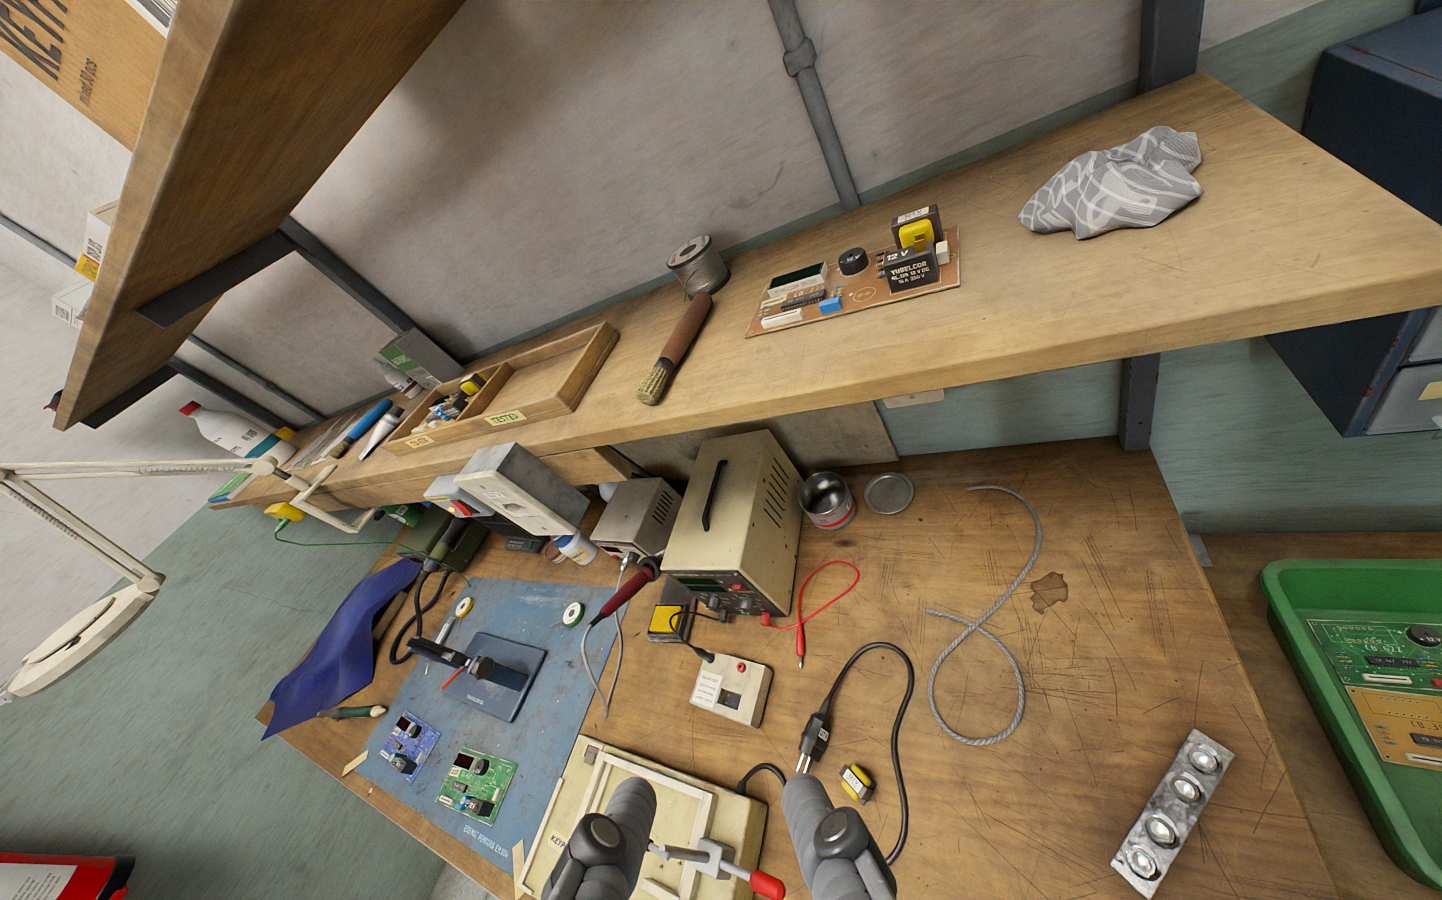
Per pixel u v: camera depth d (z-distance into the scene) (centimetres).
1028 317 23.7
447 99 48.4
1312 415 50.9
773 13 35.3
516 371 59.9
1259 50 31.4
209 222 44.8
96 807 103.7
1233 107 26.6
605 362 48.6
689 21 38.1
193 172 33.3
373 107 46.7
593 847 11.1
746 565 57.5
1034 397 58.8
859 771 47.6
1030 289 25.0
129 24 26.2
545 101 46.0
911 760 48.2
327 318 86.7
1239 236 20.7
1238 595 63.4
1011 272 26.6
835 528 70.8
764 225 50.2
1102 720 43.2
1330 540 62.5
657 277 59.4
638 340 48.1
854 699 54.6
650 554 82.1
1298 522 63.7
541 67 43.7
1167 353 49.7
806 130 42.1
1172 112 29.1
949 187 36.9
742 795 50.8
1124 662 45.1
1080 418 59.5
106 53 27.9
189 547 121.0
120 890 94.8
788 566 67.8
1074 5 32.0
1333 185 20.1
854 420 69.1
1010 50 34.5
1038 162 32.9
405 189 58.8
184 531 120.7
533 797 66.4
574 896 10.0
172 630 116.5
